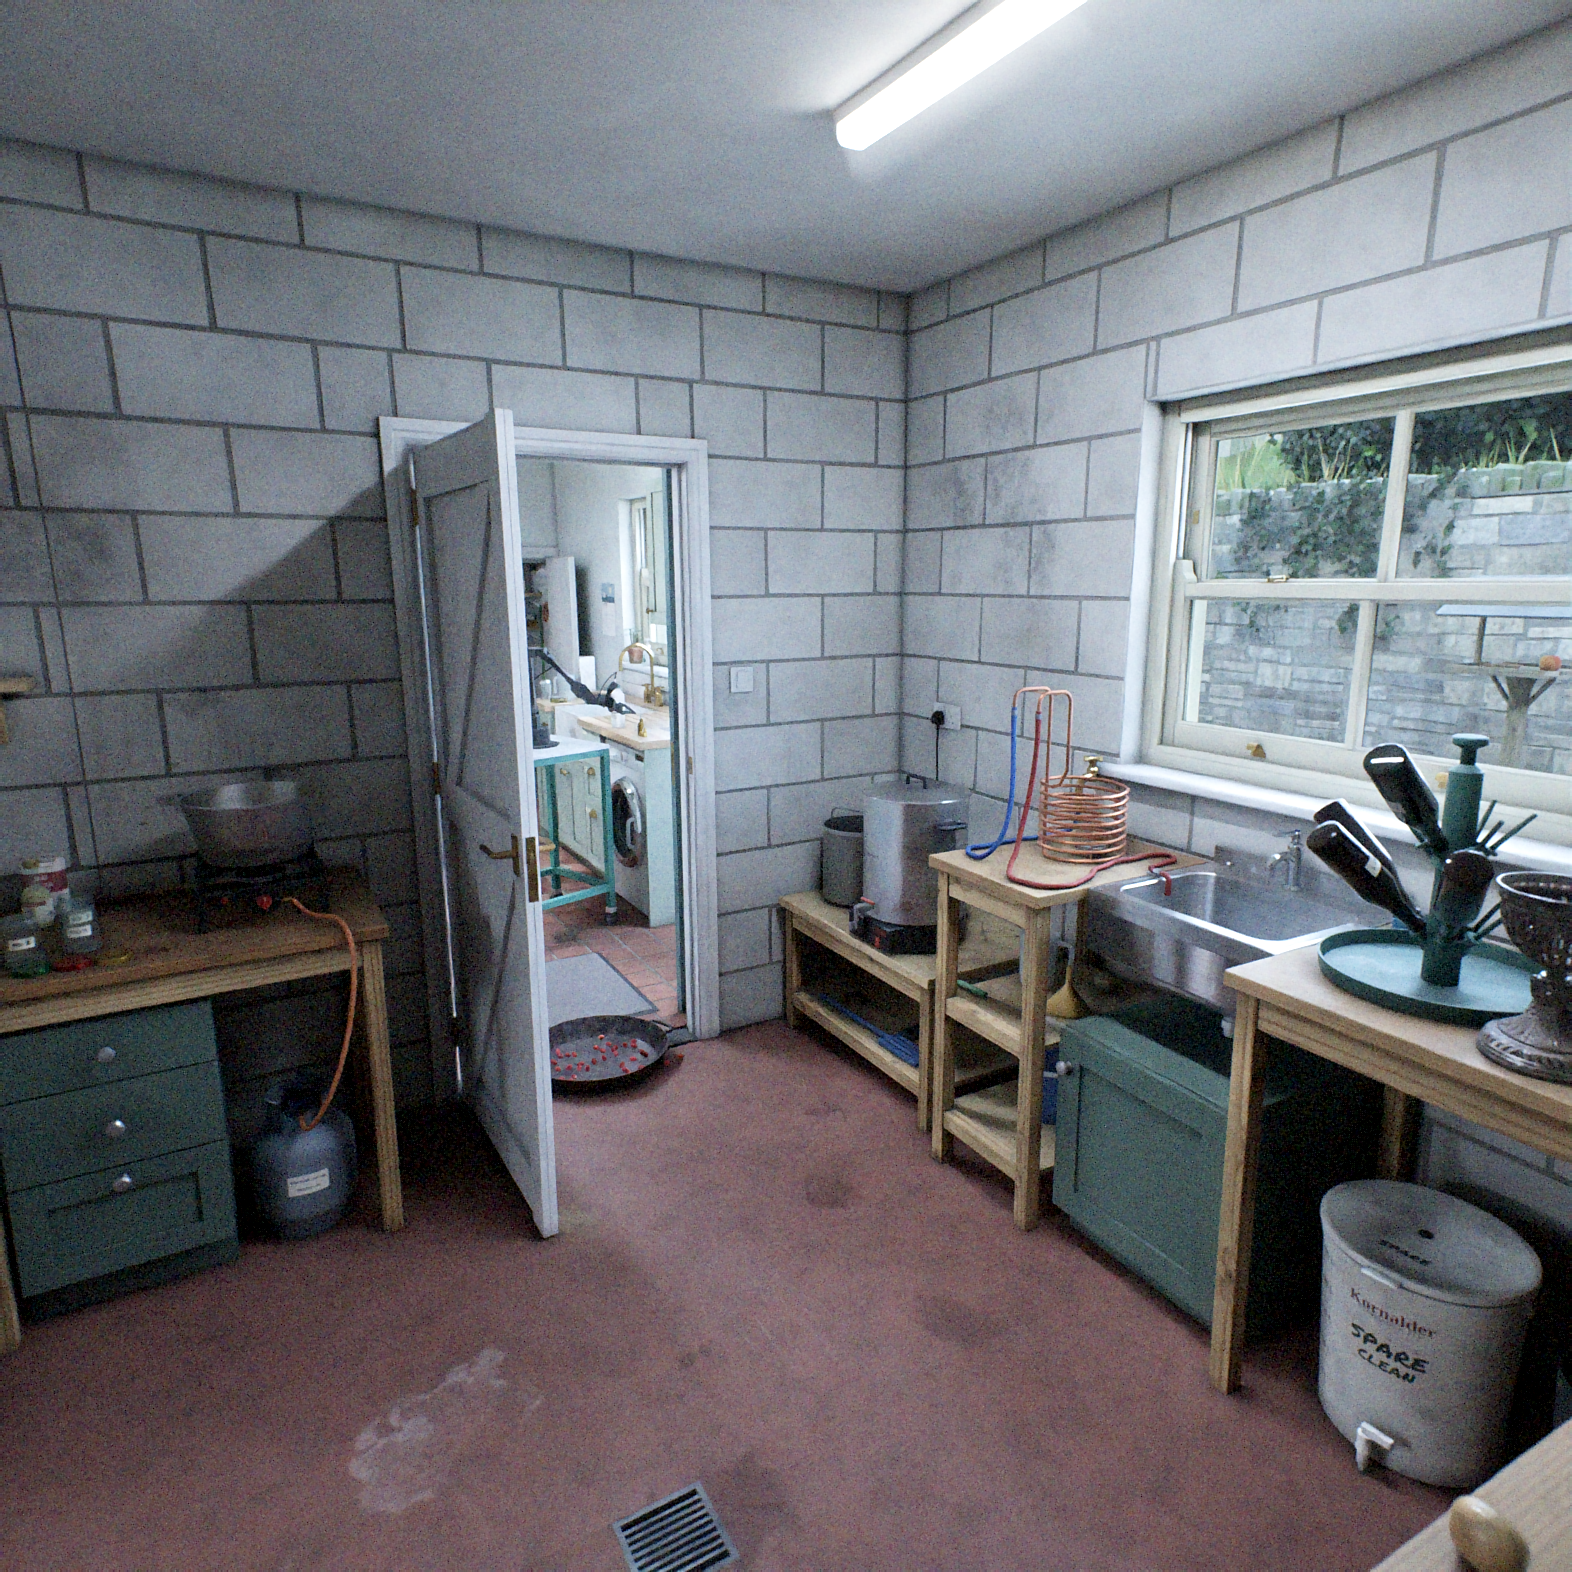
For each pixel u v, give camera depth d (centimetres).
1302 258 234.4
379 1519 185.1
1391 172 216.6
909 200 268.6
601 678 687.2
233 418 266.6
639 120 221.6
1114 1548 178.9
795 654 360.9
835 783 378.9
